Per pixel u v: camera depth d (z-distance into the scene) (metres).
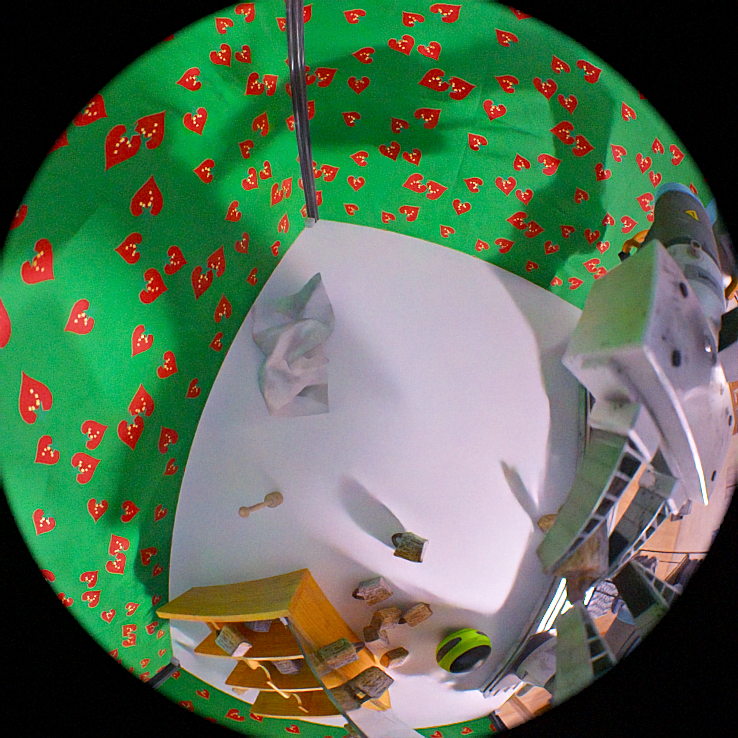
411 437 0.322
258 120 0.177
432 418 0.333
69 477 0.071
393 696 0.119
